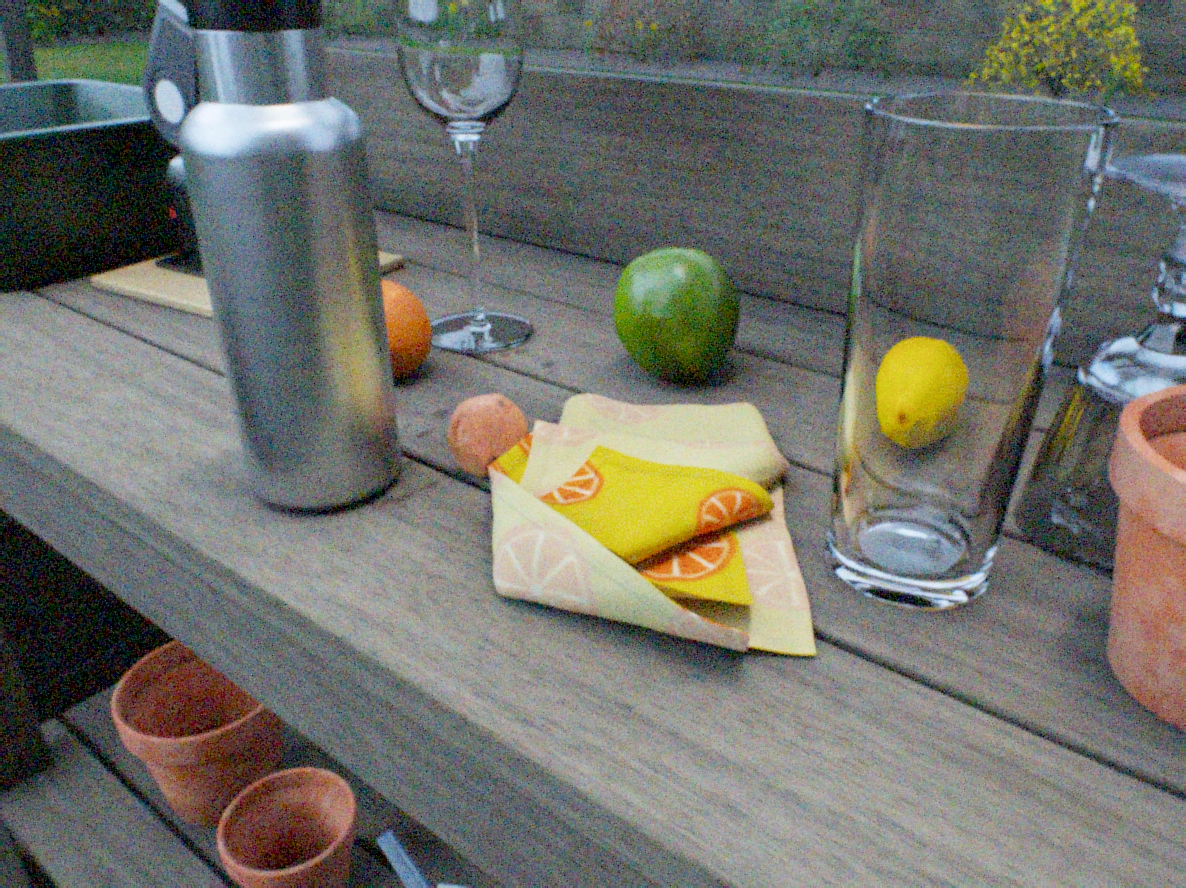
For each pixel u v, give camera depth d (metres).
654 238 0.710
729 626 0.338
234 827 0.886
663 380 0.541
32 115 0.890
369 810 1.010
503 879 0.345
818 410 0.505
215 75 0.337
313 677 0.385
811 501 0.421
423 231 0.834
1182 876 0.249
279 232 0.350
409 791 0.368
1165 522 0.268
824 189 0.611
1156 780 0.281
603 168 0.716
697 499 0.382
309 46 0.343
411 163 0.848
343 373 0.384
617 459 0.419
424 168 0.840
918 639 0.336
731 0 10.152
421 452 0.462
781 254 0.648
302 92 0.345
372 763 0.380
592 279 0.710
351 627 0.342
